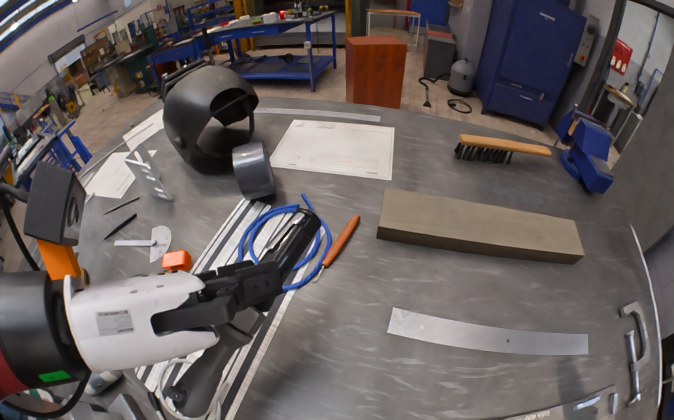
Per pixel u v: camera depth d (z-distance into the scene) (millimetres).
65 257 80
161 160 585
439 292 355
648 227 801
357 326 324
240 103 610
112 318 80
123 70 3338
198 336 117
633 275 312
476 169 546
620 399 145
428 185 510
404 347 301
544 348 267
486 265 382
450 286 361
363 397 255
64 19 5283
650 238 760
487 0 2095
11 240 1094
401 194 440
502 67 2051
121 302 89
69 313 64
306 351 298
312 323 326
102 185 522
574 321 287
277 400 248
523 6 1497
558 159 590
